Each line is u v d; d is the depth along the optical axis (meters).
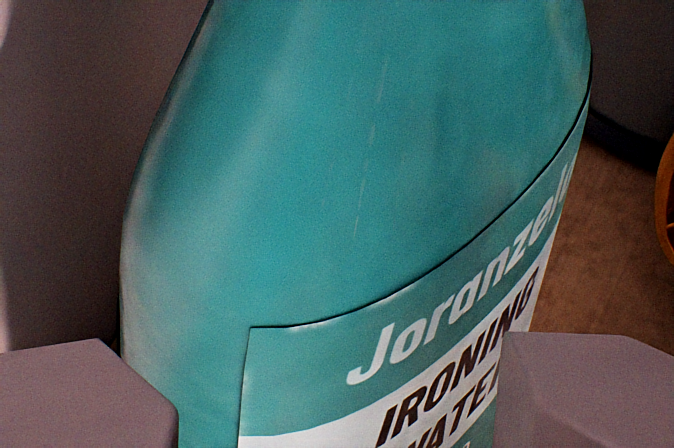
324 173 0.272
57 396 0.156
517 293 0.336
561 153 0.314
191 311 0.288
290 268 0.280
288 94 0.266
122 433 0.146
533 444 0.157
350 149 0.271
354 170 0.273
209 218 0.279
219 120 0.273
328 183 0.273
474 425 0.363
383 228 0.282
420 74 0.268
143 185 0.289
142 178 0.290
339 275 0.284
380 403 0.315
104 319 0.436
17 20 0.326
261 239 0.278
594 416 0.152
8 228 0.359
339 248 0.280
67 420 0.150
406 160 0.276
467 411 0.353
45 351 0.169
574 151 0.324
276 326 0.287
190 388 0.302
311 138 0.269
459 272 0.303
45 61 0.344
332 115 0.267
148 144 0.291
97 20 0.360
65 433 0.147
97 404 0.153
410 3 0.260
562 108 0.308
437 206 0.287
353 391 0.306
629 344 0.174
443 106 0.275
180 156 0.280
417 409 0.328
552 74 0.299
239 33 0.267
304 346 0.291
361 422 0.316
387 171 0.276
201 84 0.275
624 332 0.458
